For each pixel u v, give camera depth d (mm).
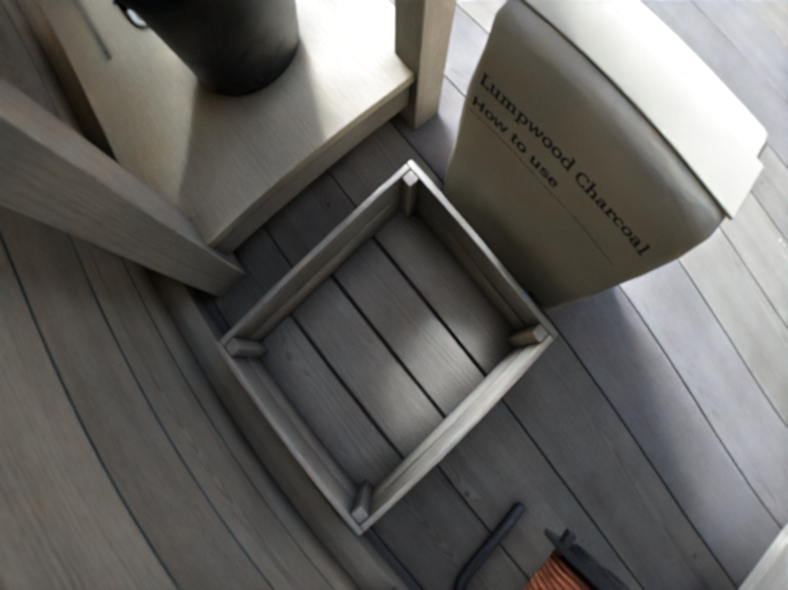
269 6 433
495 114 392
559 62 291
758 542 594
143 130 562
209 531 356
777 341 659
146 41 593
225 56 462
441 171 708
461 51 753
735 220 701
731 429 630
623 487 617
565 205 401
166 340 551
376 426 636
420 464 515
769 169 724
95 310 412
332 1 601
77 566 207
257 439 588
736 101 277
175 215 468
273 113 563
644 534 601
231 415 594
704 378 647
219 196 542
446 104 731
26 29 697
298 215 694
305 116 562
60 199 272
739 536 596
